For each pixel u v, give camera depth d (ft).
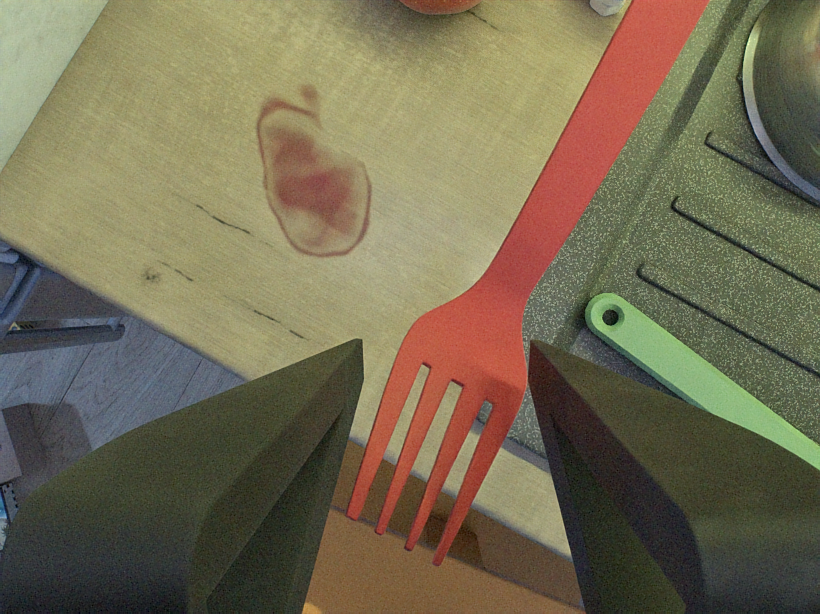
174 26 1.438
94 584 0.217
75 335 2.608
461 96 1.443
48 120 1.409
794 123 1.366
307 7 1.451
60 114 1.411
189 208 1.400
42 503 0.229
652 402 0.336
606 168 0.500
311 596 1.829
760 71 1.429
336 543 1.845
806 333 1.425
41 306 1.996
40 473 4.149
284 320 1.385
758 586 0.216
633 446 0.285
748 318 1.424
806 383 1.414
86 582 0.217
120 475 0.250
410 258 1.406
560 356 0.422
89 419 4.192
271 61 1.437
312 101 1.431
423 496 0.418
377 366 1.382
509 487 1.367
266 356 1.376
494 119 1.441
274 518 0.361
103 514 0.226
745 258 1.436
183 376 4.239
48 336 2.411
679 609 0.324
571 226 0.495
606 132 0.501
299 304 1.389
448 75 1.447
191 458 0.268
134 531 0.222
